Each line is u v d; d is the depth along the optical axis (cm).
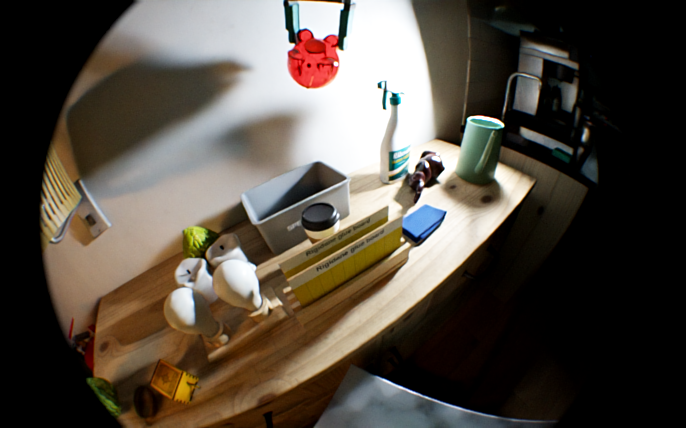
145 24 18.8
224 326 27.7
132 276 41.6
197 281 30.9
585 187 46.4
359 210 49.8
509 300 103.1
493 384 71.9
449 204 46.8
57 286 24.4
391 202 50.4
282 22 33.5
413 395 24.9
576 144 65.4
